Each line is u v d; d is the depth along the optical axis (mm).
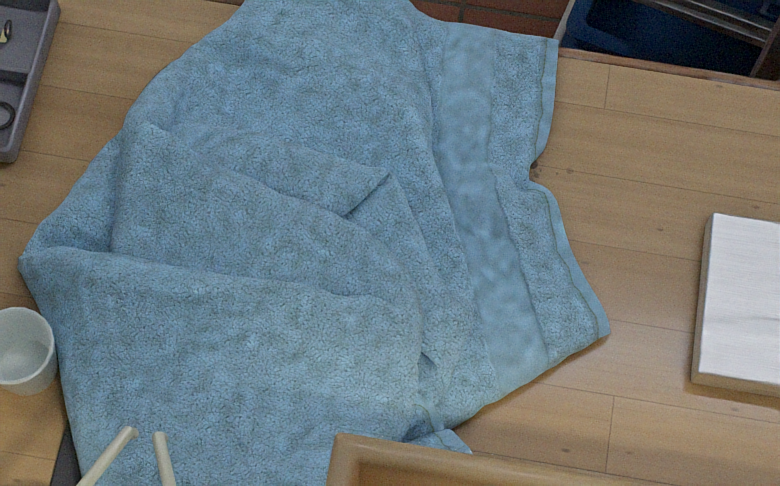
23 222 863
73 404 792
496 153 880
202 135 853
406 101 860
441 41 909
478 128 879
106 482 762
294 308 786
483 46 904
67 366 801
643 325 847
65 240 841
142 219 812
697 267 862
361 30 888
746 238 848
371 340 784
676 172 885
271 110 876
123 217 818
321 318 783
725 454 818
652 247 866
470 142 875
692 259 864
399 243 833
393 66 881
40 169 877
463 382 818
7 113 887
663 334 845
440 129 878
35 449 811
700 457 817
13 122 870
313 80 867
